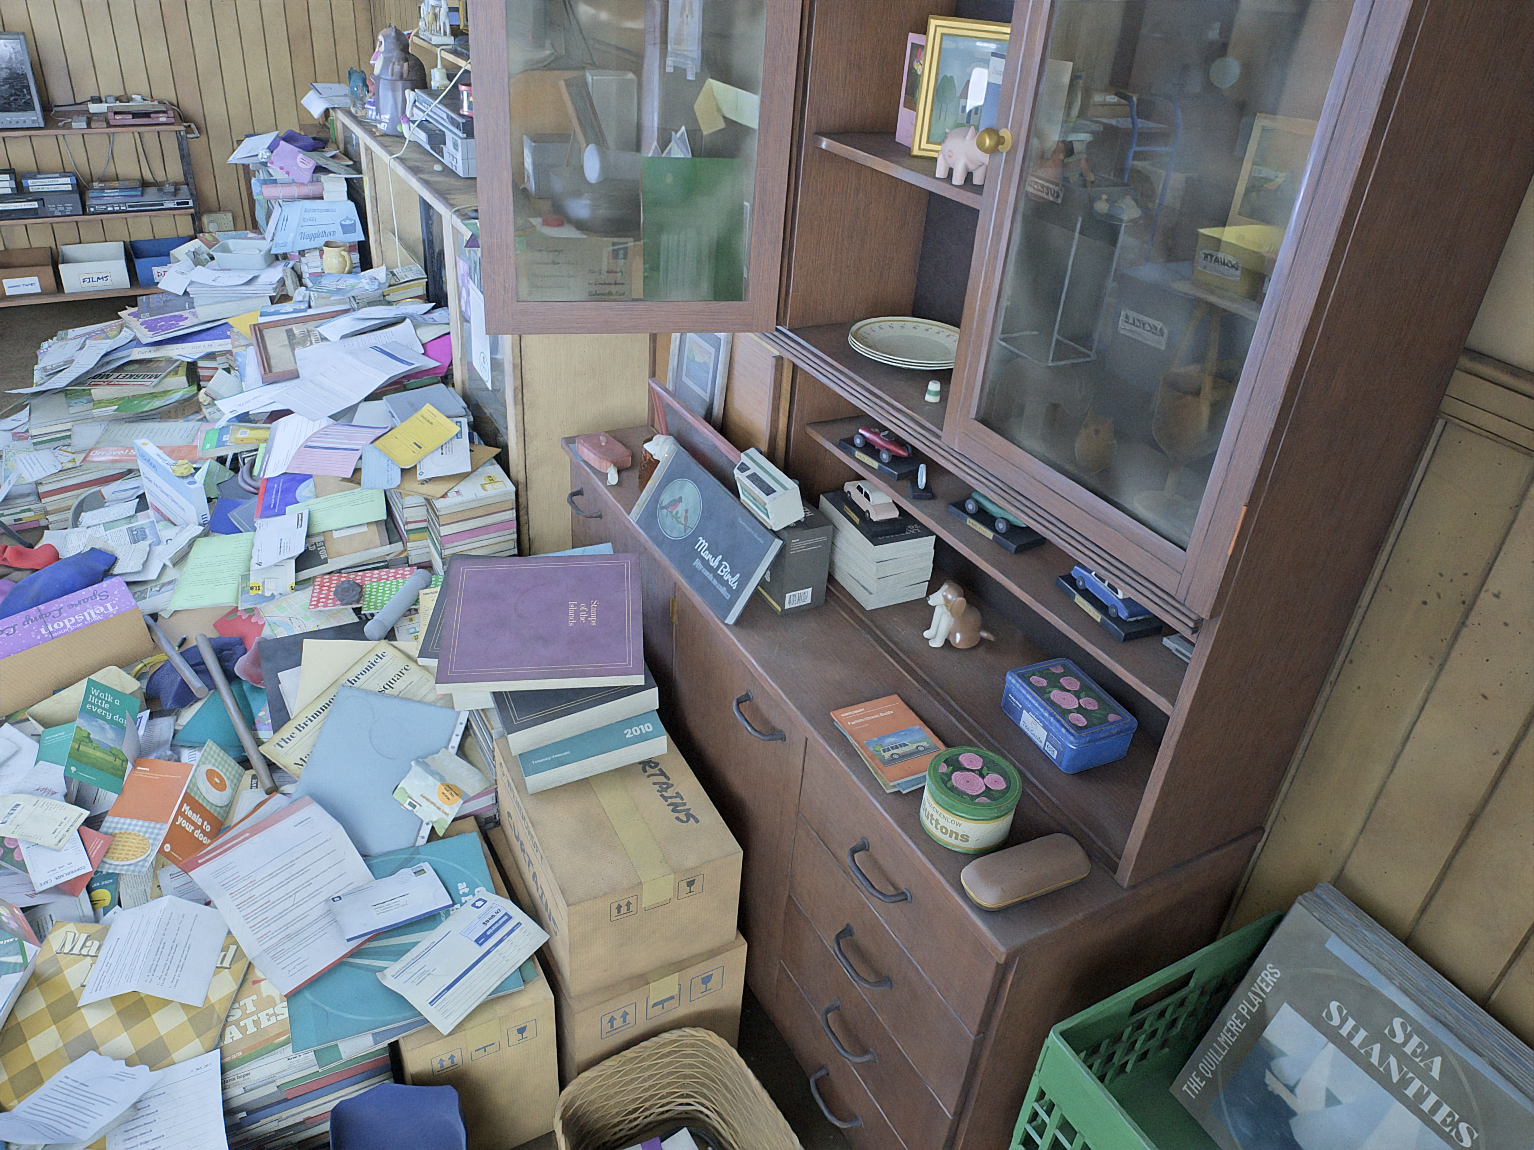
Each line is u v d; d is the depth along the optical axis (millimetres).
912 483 1590
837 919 1532
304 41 4734
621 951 1597
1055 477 1182
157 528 2475
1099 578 1330
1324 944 1199
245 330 3004
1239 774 1243
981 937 1190
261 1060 1492
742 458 1671
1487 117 866
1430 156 855
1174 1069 1371
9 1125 1277
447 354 2648
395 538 2294
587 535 2184
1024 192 1161
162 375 3202
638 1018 1662
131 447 2969
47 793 1795
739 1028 1904
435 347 2690
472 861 1732
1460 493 1069
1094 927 1256
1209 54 1196
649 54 1843
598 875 1547
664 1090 1698
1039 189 1234
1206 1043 1307
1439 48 796
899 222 1669
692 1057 1688
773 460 1796
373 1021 1482
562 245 1512
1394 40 773
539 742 1671
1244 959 1319
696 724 1862
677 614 1837
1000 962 1169
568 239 1509
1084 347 1453
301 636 2079
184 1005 1530
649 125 1898
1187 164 1251
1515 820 1082
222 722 1987
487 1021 1510
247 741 1895
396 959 1568
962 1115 1371
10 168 4202
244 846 1636
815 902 1585
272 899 1591
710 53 1902
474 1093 1578
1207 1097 1301
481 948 1581
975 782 1276
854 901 1476
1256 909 1404
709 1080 1693
